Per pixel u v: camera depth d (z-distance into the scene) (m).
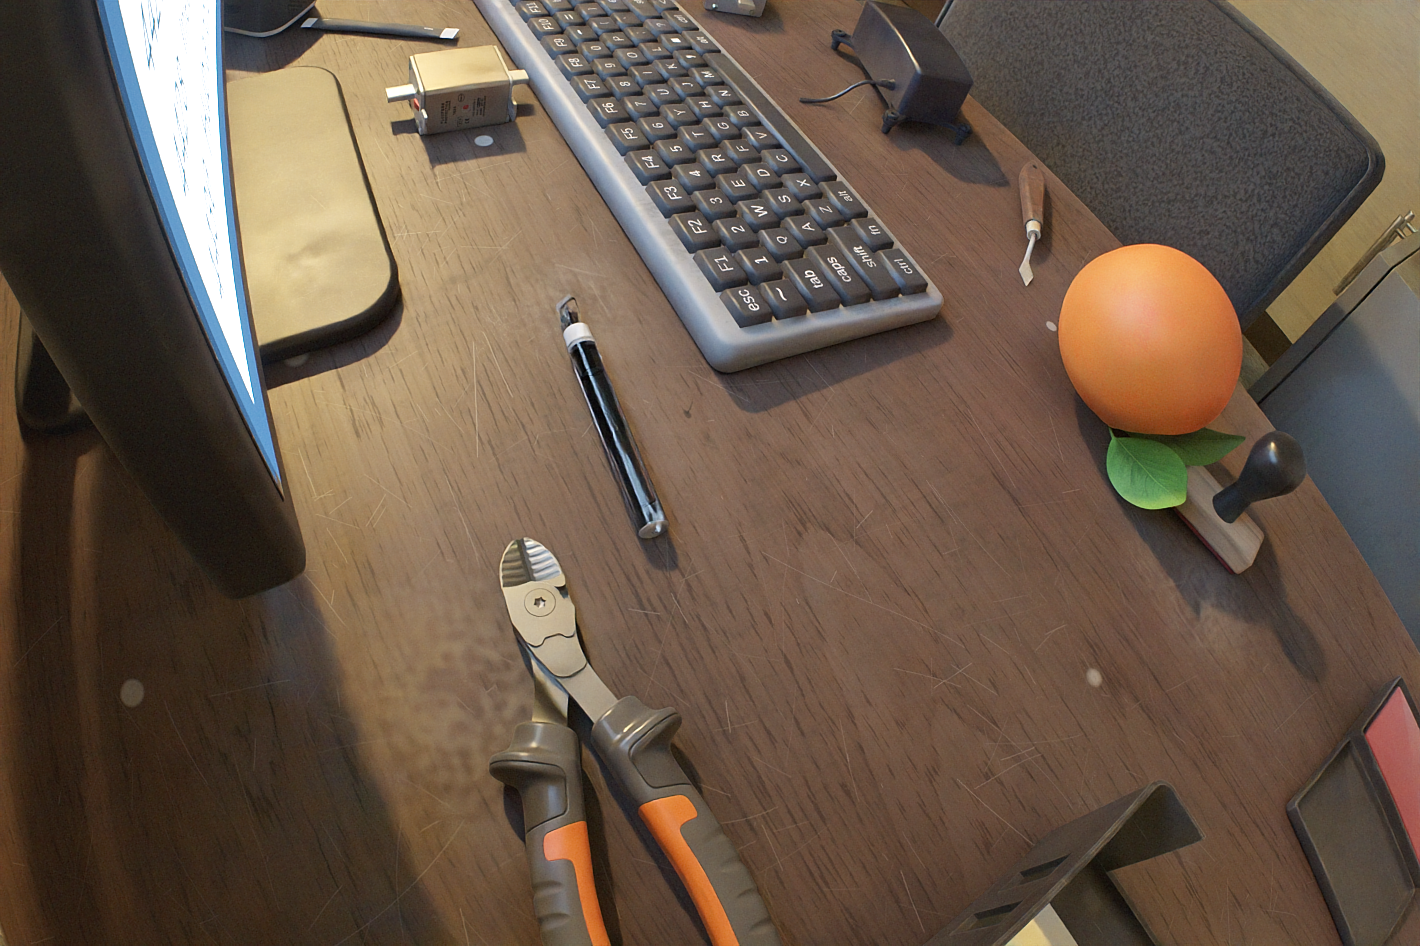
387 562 0.281
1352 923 0.294
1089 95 0.614
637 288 0.377
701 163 0.407
